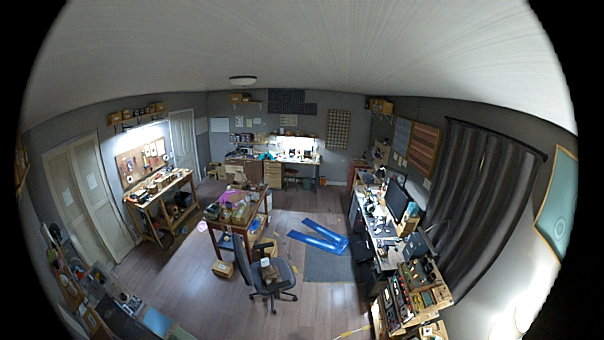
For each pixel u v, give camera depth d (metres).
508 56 0.143
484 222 0.763
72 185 0.898
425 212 1.700
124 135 1.879
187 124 3.631
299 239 2.858
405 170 2.375
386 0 0.230
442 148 1.506
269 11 0.352
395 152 2.761
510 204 0.514
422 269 1.116
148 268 1.751
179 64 0.812
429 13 0.212
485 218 0.758
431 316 0.850
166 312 1.238
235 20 0.389
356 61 0.872
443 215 1.324
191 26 0.365
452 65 0.463
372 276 1.732
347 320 1.491
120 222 1.787
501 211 0.609
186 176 2.942
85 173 1.145
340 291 1.907
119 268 1.479
